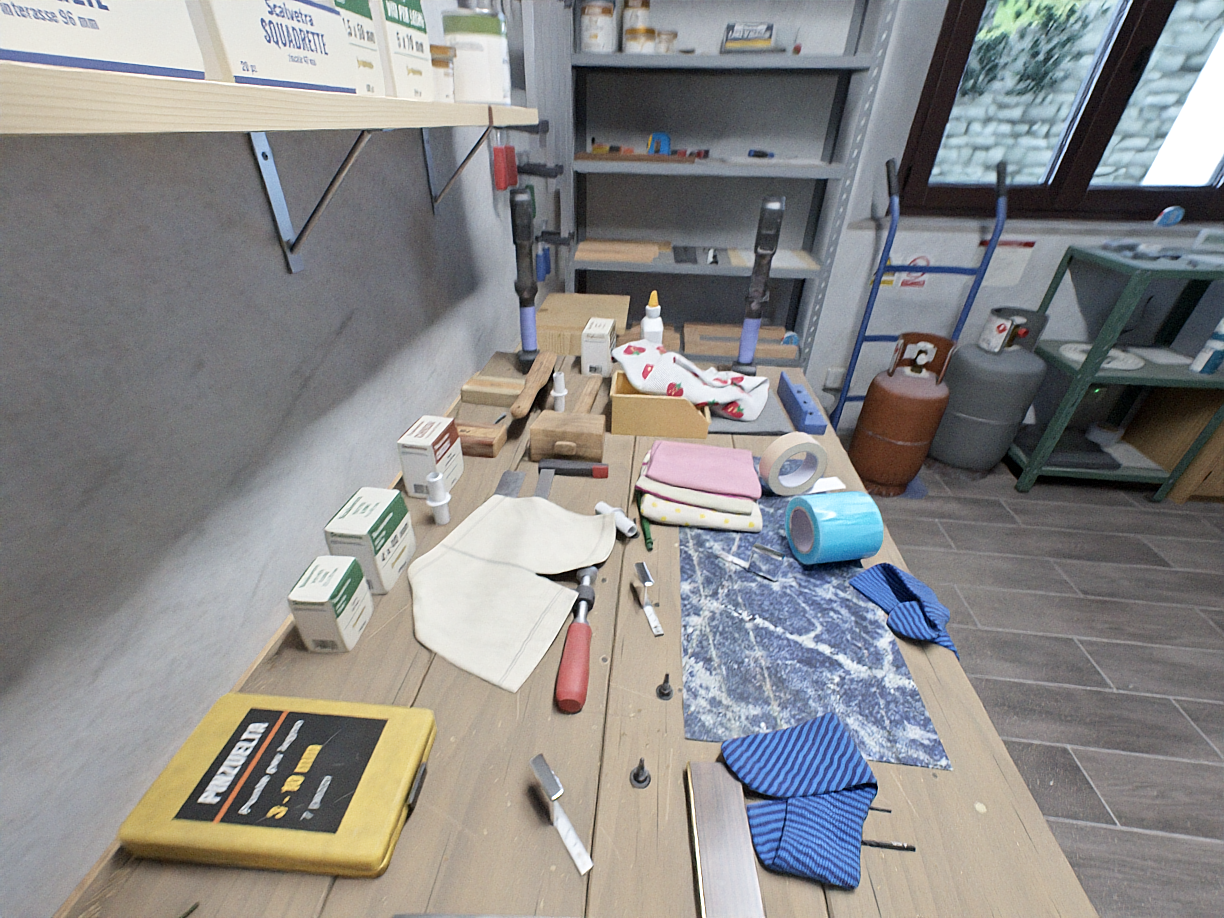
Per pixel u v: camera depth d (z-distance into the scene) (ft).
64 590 1.242
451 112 1.873
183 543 1.546
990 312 6.631
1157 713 4.514
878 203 7.015
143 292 1.377
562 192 5.118
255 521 1.823
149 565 1.445
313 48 1.304
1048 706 4.536
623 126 6.459
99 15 0.821
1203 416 6.775
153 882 1.243
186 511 1.547
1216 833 3.774
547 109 4.243
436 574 2.034
